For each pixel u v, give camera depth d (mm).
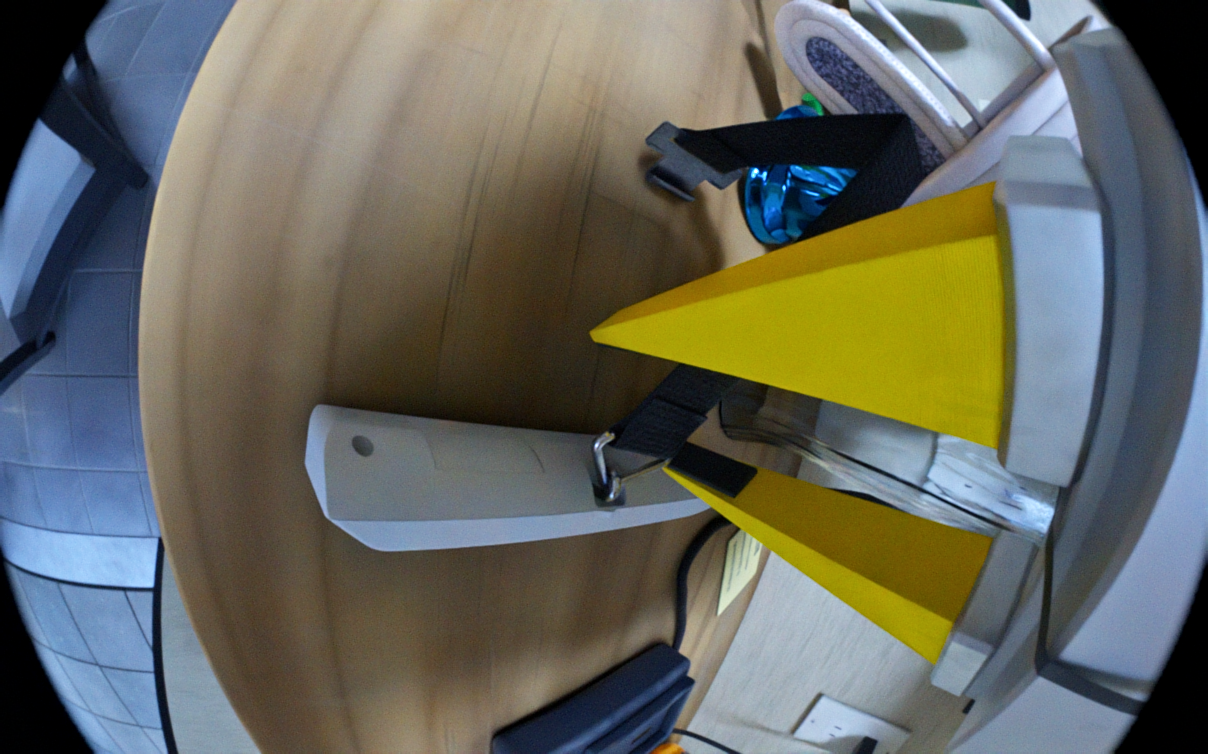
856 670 307
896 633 72
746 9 162
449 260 105
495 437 110
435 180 96
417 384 108
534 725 170
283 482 85
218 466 71
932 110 111
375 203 87
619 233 144
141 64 236
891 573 70
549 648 176
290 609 89
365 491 73
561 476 113
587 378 151
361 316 93
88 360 363
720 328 69
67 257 220
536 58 102
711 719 411
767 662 375
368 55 71
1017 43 159
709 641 338
